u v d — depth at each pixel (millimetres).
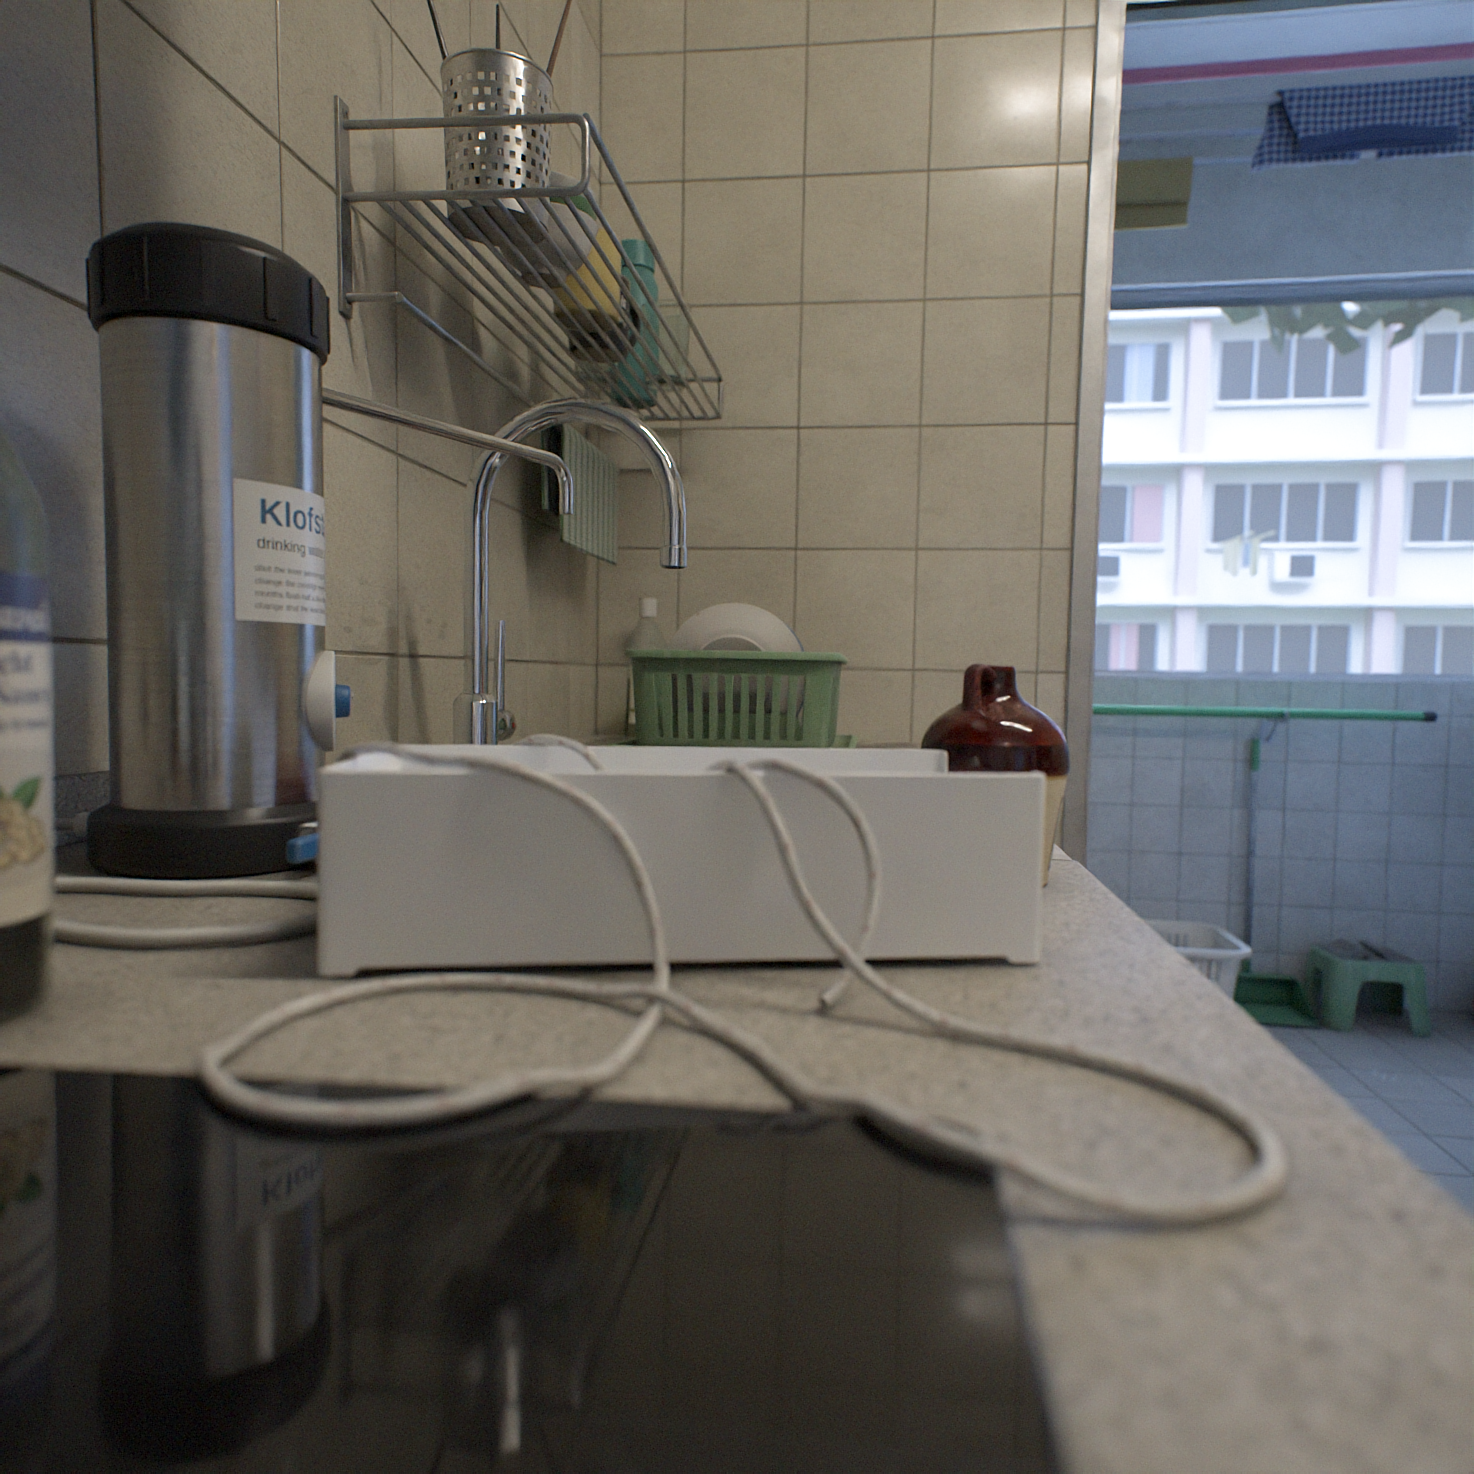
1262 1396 164
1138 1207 210
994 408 1741
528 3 1434
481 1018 330
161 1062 291
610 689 1844
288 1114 231
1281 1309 187
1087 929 463
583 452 1498
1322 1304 189
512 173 973
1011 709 543
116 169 682
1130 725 3383
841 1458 138
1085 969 398
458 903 372
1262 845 3354
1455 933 3301
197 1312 167
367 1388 150
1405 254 3218
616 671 1841
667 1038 314
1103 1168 237
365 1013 333
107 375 539
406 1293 172
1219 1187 230
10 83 603
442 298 1171
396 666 1077
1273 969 3370
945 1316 168
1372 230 3225
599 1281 175
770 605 1803
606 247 1247
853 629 1788
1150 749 3379
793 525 1791
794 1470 135
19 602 318
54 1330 163
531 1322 164
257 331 542
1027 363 1731
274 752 558
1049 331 1726
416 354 1109
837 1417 145
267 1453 138
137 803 542
